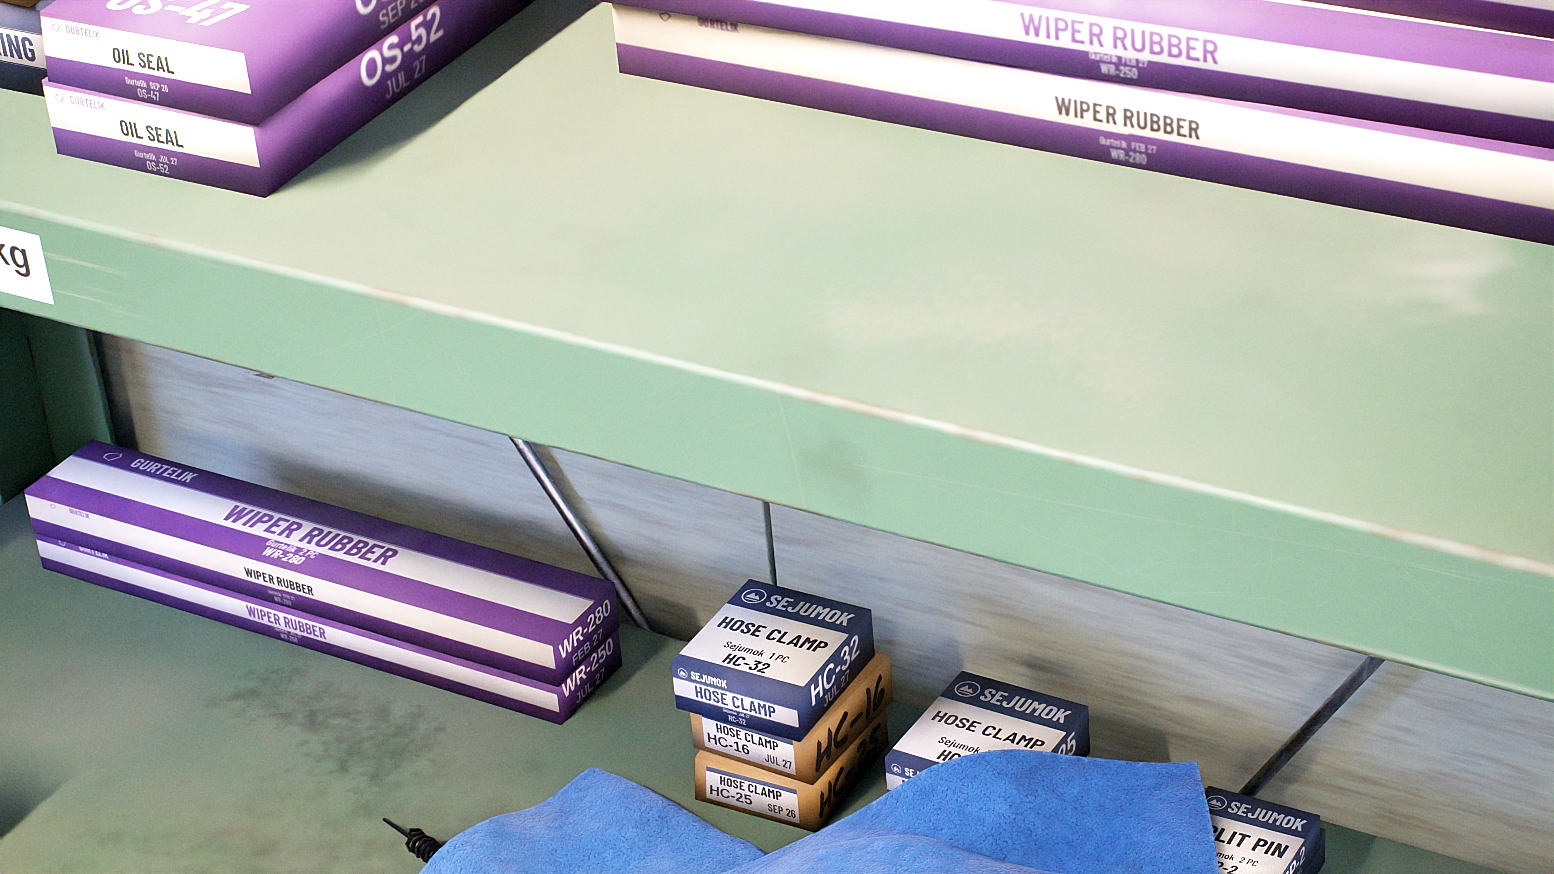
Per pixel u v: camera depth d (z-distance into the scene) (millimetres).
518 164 764
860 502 676
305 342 738
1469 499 618
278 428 1441
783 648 1229
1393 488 623
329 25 764
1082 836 1178
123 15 760
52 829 1276
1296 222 712
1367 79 698
